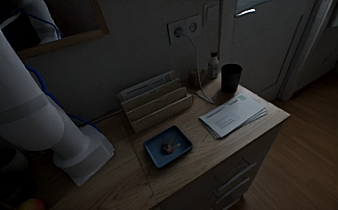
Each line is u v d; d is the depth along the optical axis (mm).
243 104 595
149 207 393
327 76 1873
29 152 578
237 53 1036
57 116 287
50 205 429
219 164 459
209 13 653
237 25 885
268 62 1280
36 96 244
